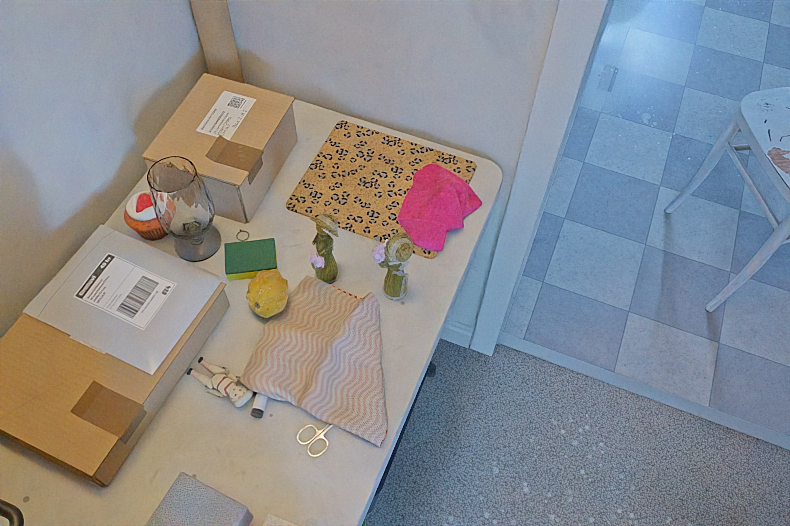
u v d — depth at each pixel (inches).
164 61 45.39
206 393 37.60
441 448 65.79
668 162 87.05
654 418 68.00
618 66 96.98
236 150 42.05
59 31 35.97
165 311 37.01
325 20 44.48
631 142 88.83
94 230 44.37
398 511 62.45
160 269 38.33
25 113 35.65
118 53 40.87
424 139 49.80
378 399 36.76
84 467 32.73
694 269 78.03
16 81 34.40
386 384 38.15
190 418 36.79
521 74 41.81
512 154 47.53
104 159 42.93
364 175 46.36
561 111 42.17
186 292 37.57
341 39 45.25
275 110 44.10
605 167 86.32
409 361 38.96
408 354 39.20
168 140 42.43
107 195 44.43
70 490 34.55
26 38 34.10
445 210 43.76
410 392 37.92
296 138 47.81
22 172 36.82
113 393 34.79
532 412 68.04
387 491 63.42
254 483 34.96
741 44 100.32
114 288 37.54
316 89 50.06
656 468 65.22
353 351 38.29
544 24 38.45
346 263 42.56
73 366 35.60
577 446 66.23
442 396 68.75
